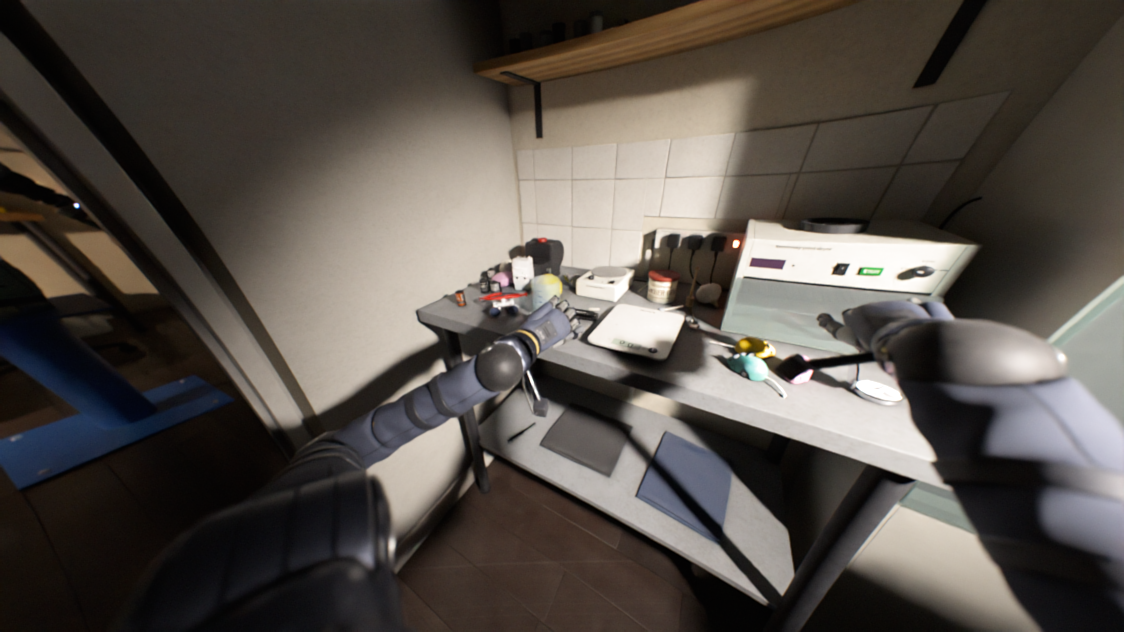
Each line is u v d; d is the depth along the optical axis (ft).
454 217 3.066
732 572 2.535
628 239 3.329
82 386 5.264
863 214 2.393
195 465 4.871
